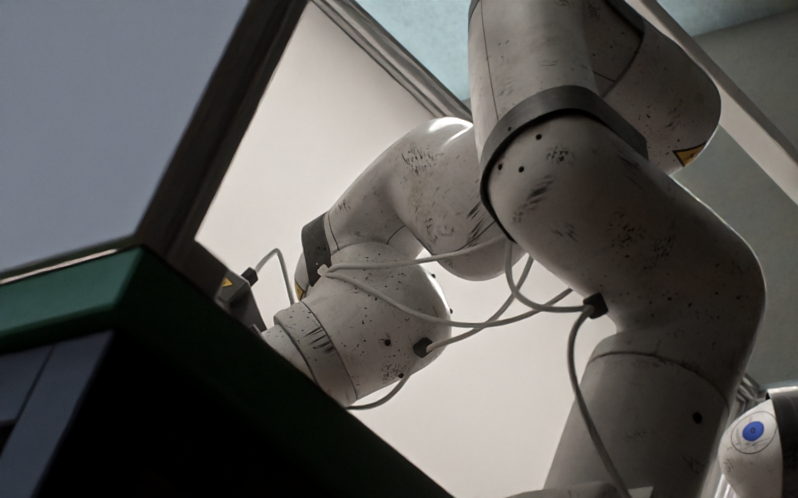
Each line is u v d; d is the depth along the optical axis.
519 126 1.181
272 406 0.876
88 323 0.851
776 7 3.106
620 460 1.132
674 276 1.182
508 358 2.142
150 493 0.865
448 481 2.060
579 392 1.064
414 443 2.039
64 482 0.815
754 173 2.928
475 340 2.115
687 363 1.164
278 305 1.954
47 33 1.036
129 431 0.839
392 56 2.074
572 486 1.093
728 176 2.960
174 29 0.936
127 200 0.864
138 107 0.912
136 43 0.955
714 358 1.173
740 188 2.928
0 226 0.934
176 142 0.866
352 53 2.067
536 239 1.173
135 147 0.890
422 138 1.501
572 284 1.196
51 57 1.014
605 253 1.169
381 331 1.471
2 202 0.949
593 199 1.158
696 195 2.981
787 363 2.661
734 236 1.214
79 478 0.820
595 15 1.329
